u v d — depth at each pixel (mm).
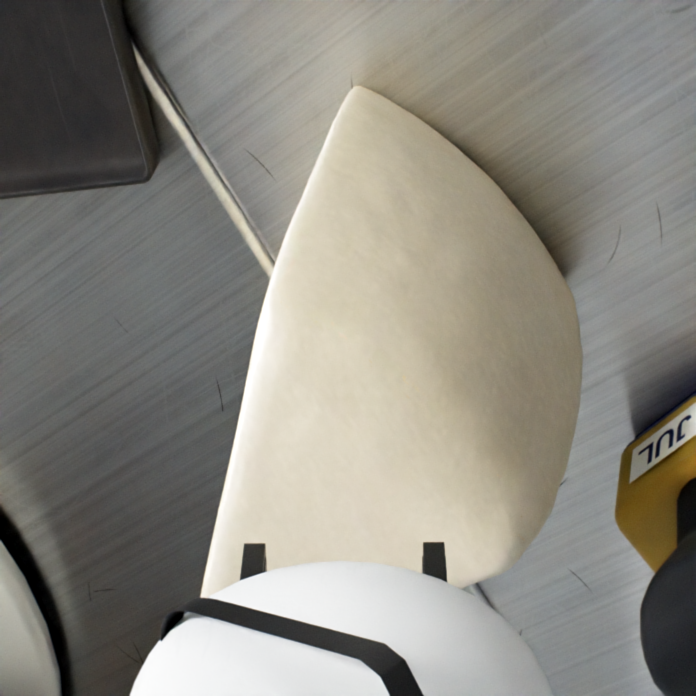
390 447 298
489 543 305
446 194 331
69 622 478
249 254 392
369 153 326
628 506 365
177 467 434
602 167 355
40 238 406
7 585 457
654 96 343
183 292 403
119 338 416
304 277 296
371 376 295
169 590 459
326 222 306
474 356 307
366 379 295
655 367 378
